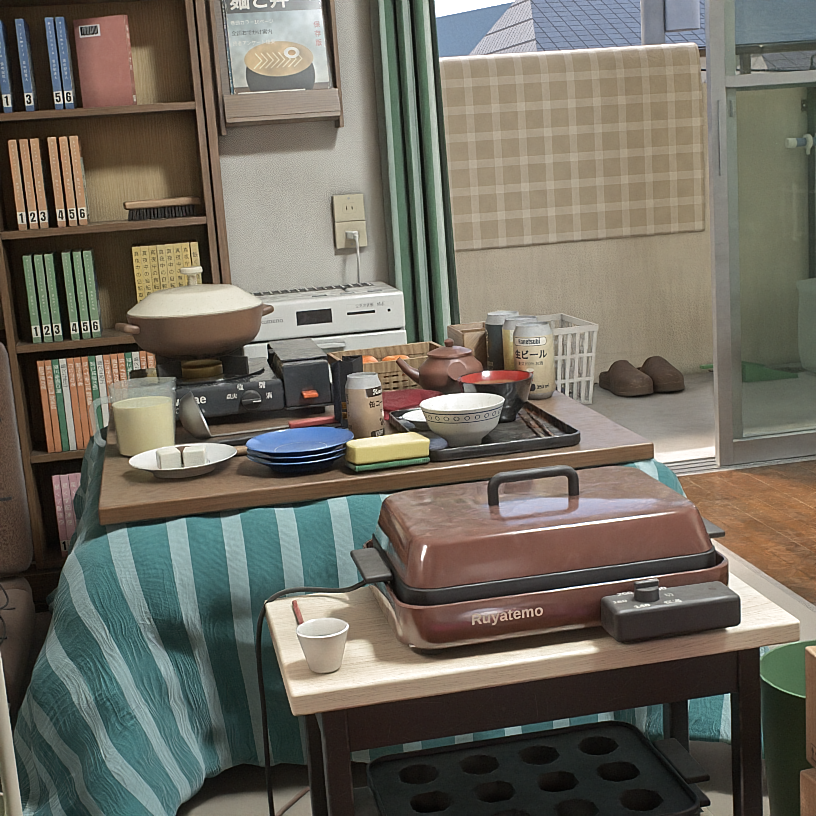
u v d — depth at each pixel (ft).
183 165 9.038
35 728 5.452
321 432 6.144
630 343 15.449
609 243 15.176
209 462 6.040
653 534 4.365
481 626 4.232
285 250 9.876
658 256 15.323
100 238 9.016
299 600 4.905
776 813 4.889
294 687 4.112
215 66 9.301
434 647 4.218
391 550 4.542
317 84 9.507
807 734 4.244
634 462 5.939
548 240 14.996
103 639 5.371
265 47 9.437
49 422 8.730
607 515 4.383
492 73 14.550
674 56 14.949
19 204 8.468
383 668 4.212
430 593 4.219
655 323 15.466
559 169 14.877
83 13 8.735
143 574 5.417
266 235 9.828
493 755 5.053
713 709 5.620
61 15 8.710
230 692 5.720
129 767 5.293
